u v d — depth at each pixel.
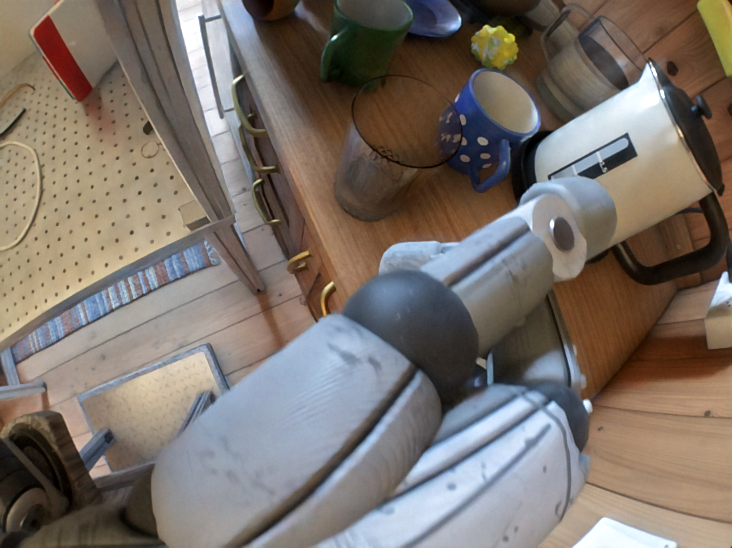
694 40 0.209
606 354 0.356
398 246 0.106
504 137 0.262
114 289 1.020
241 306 1.128
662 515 0.122
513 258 0.051
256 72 0.317
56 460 0.266
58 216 0.342
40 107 0.347
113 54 0.371
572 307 0.352
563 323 0.062
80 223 0.351
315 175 0.311
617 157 0.227
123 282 1.033
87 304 0.982
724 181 0.279
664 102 0.165
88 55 0.317
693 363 0.249
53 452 0.266
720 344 0.221
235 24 0.324
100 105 0.379
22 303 0.307
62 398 0.889
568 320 0.348
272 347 1.127
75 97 0.349
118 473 0.568
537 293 0.052
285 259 1.188
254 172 1.017
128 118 0.388
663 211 0.221
